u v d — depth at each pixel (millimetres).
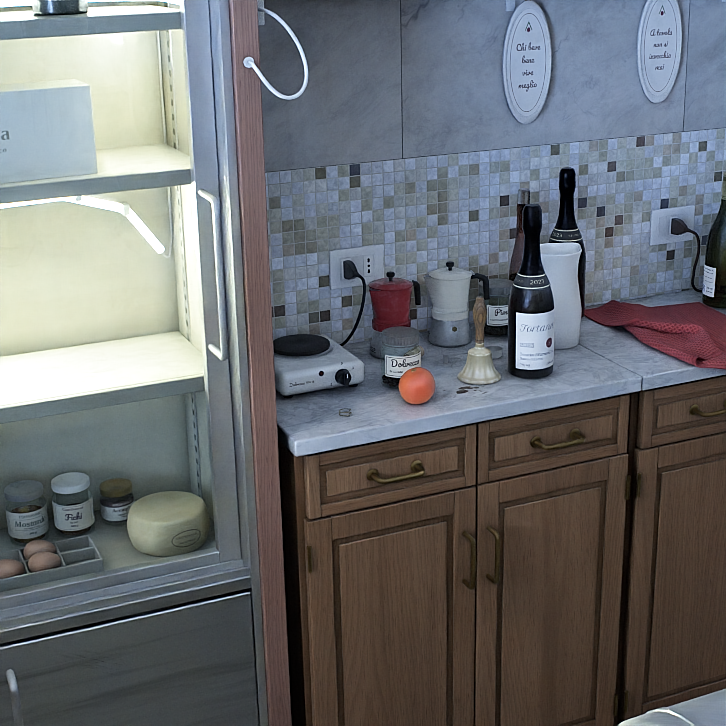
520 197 2603
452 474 2288
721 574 2639
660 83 2719
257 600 2212
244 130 1941
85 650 2104
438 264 2646
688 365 2429
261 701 2278
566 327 2520
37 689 2089
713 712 953
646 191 2806
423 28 2477
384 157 2524
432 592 2343
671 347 2484
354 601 2277
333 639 2280
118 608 2109
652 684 2651
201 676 2211
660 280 2895
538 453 2353
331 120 2455
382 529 2261
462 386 2347
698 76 2774
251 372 2067
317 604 2244
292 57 2386
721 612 2672
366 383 2374
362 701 2351
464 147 2591
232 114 1938
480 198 2641
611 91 2694
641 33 2661
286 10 2354
